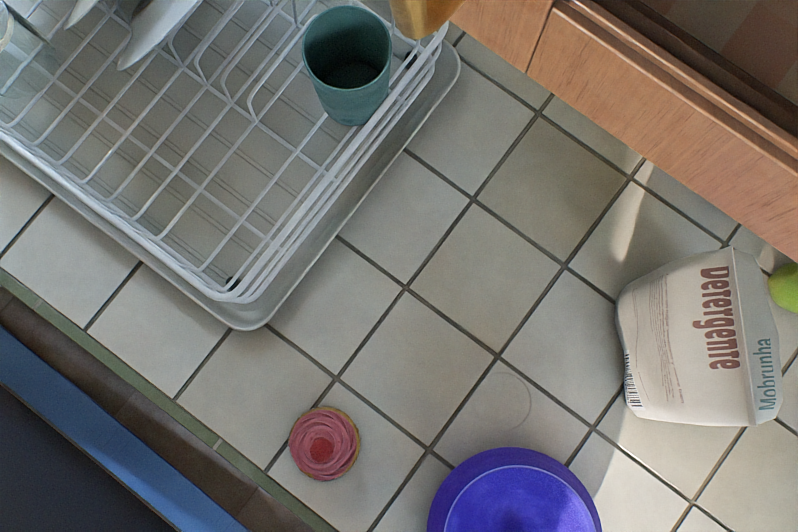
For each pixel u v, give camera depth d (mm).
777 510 831
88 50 899
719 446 839
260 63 896
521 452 770
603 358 852
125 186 877
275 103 889
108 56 896
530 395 848
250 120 867
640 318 771
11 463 826
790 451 839
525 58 323
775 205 296
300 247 867
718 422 660
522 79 896
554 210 875
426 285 864
